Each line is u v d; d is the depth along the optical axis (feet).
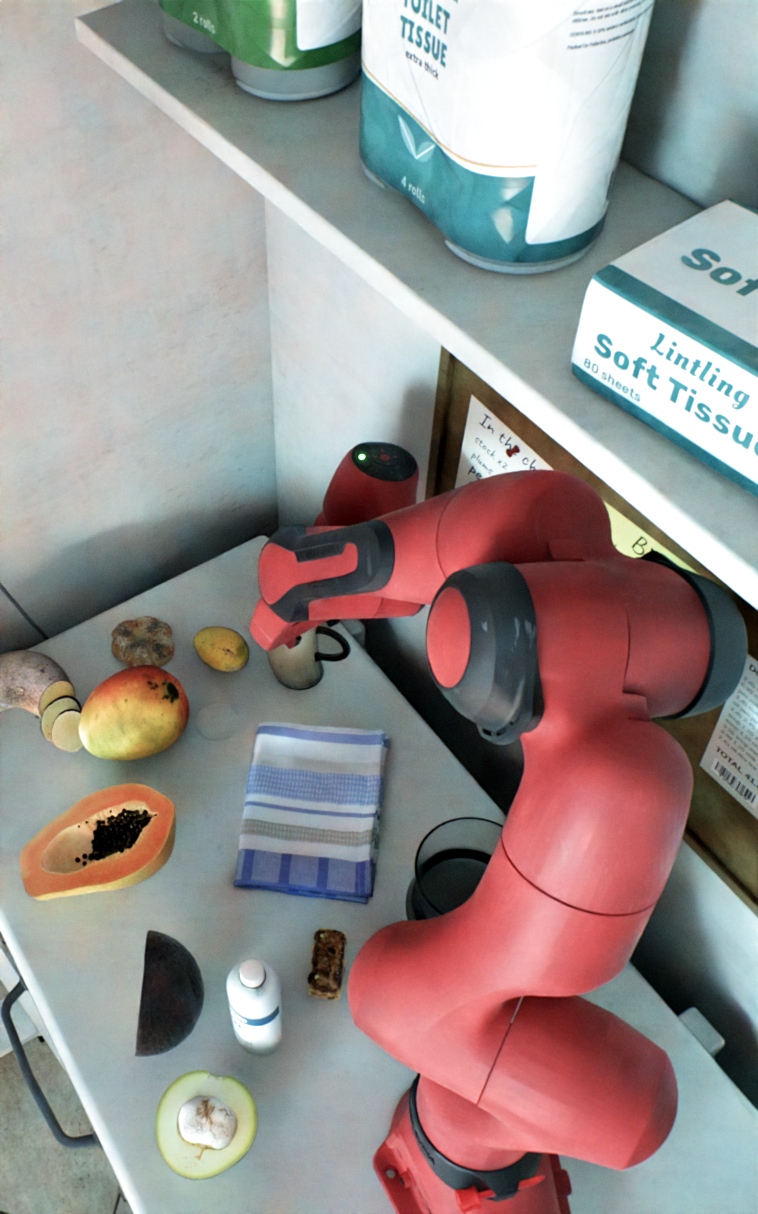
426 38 2.293
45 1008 4.150
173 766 4.723
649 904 2.393
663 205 2.552
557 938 2.425
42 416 4.616
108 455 4.954
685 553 3.079
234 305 4.720
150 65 3.214
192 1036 4.026
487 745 4.829
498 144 2.233
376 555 3.072
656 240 2.099
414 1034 2.765
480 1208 3.224
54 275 4.180
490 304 2.399
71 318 4.352
